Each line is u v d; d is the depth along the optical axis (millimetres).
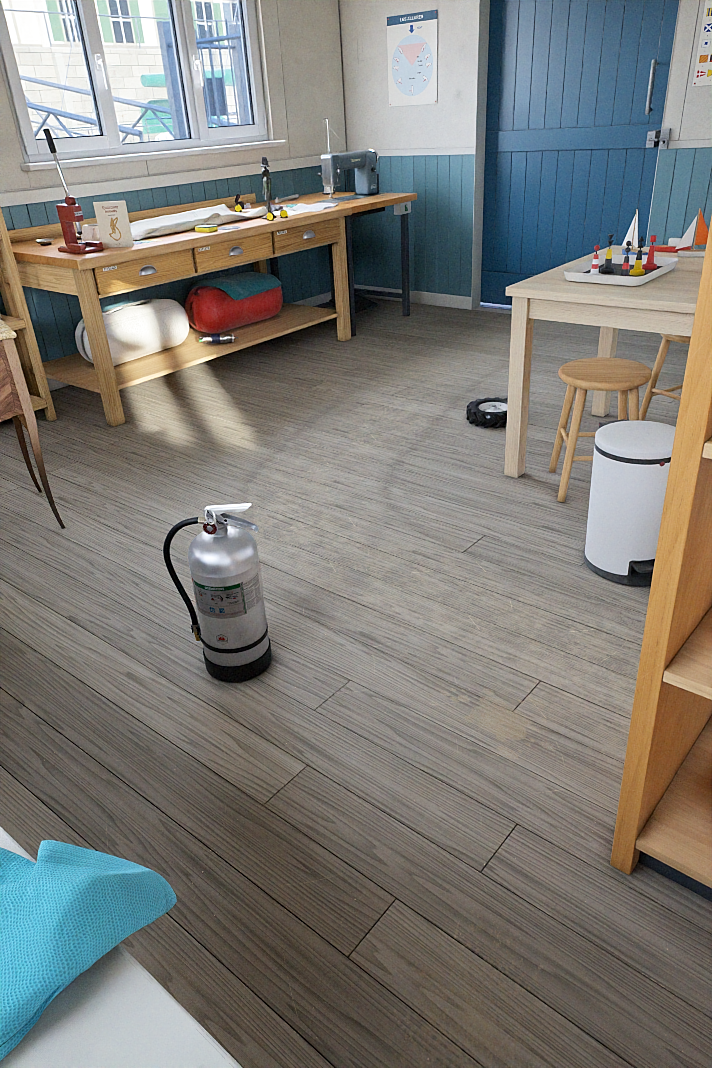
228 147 4837
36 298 4242
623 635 2161
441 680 2035
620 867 1512
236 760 1827
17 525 2973
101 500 3128
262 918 1470
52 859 503
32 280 3824
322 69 5362
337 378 4366
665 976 1339
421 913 1460
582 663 2064
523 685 2001
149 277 3778
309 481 3175
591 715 1892
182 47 4564
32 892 454
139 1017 425
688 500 1120
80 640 2288
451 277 5593
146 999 433
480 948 1396
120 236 3712
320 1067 1243
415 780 1741
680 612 1246
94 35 4139
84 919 448
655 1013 1288
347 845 1600
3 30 3806
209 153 4750
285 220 4318
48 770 1837
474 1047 1256
